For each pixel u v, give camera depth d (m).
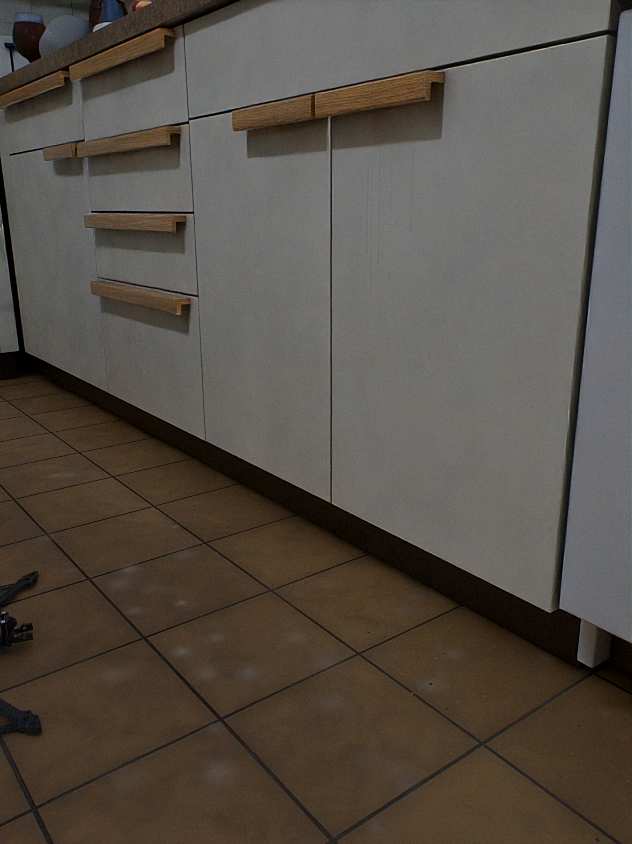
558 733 0.782
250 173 1.144
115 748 0.765
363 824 0.669
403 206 0.891
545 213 0.736
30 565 1.156
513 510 0.836
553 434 0.774
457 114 0.802
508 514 0.843
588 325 0.724
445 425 0.899
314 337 1.084
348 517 1.214
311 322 1.084
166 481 1.506
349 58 0.922
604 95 0.673
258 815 0.680
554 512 0.791
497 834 0.658
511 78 0.741
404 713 0.813
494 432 0.838
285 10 1.007
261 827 0.667
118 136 1.436
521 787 0.711
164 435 1.758
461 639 0.950
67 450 1.704
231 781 0.719
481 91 0.772
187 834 0.660
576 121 0.693
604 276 0.701
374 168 0.920
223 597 1.056
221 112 1.187
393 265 0.923
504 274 0.789
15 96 1.882
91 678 0.878
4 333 2.314
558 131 0.709
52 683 0.869
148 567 1.146
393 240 0.915
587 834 0.659
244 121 1.080
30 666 0.902
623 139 0.664
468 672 0.884
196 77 1.222
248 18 1.078
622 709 0.819
